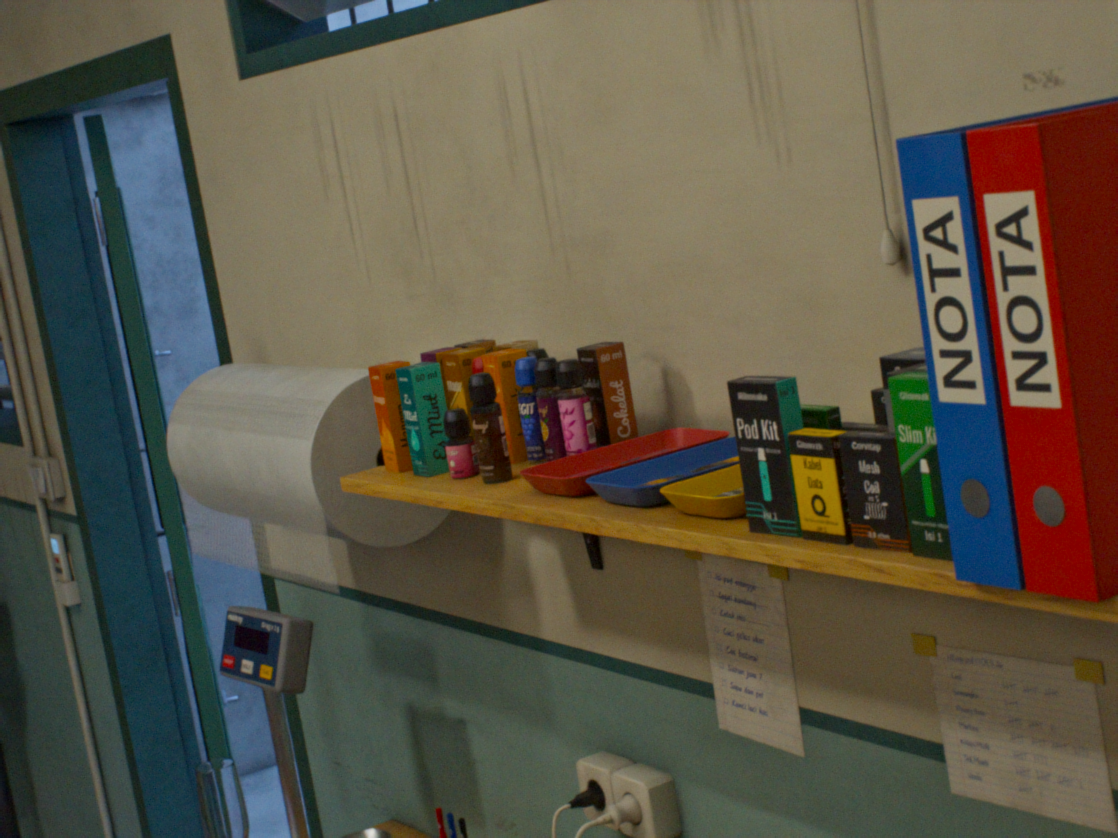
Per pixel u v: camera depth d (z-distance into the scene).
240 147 2.981
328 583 3.060
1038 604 1.369
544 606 2.499
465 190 2.438
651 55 2.051
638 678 2.344
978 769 1.860
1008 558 1.365
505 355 2.182
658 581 2.261
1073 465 1.294
